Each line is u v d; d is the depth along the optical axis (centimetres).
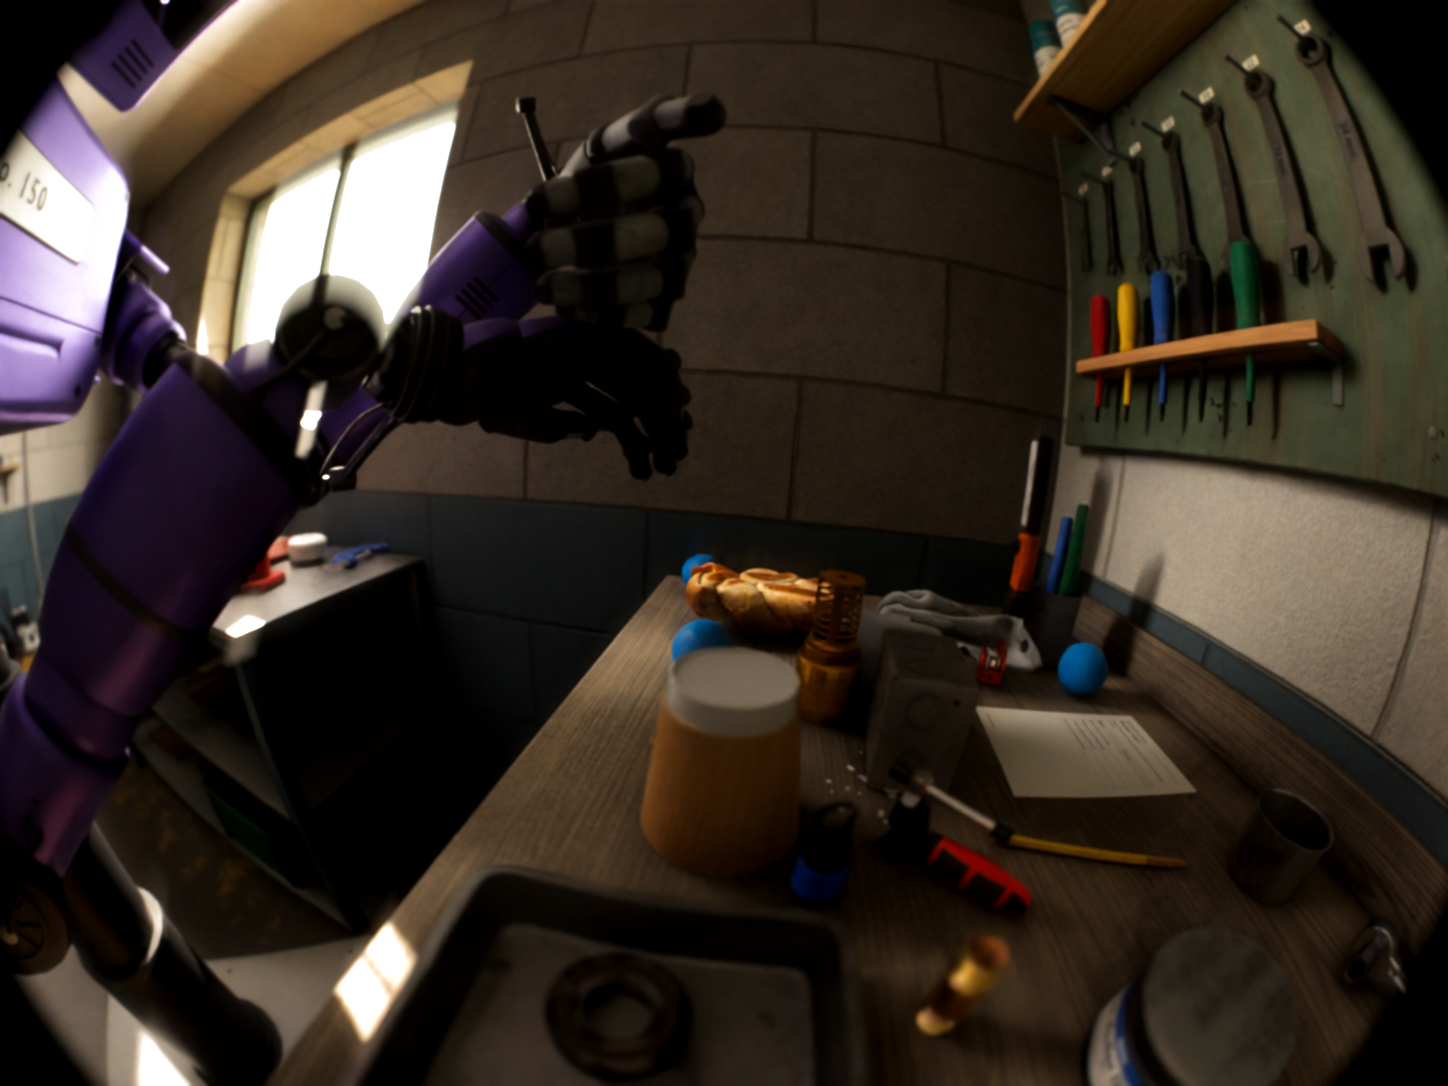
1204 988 7.6
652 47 63.7
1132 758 32.7
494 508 91.2
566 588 92.9
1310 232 13.2
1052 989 14.3
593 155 25.9
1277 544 26.5
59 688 8.7
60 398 16.3
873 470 80.2
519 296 46.4
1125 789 28.8
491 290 43.9
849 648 40.1
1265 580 28.0
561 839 26.0
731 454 82.9
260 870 78.5
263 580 64.7
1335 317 13.7
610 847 26.0
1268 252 19.5
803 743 38.4
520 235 43.6
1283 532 25.7
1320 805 14.6
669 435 48.0
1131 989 10.4
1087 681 42.7
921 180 65.9
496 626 97.5
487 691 102.1
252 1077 19.0
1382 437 11.2
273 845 65.3
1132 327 42.2
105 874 15.2
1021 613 66.0
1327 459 17.9
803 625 54.4
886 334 74.3
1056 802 29.0
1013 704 44.5
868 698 44.3
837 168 67.6
